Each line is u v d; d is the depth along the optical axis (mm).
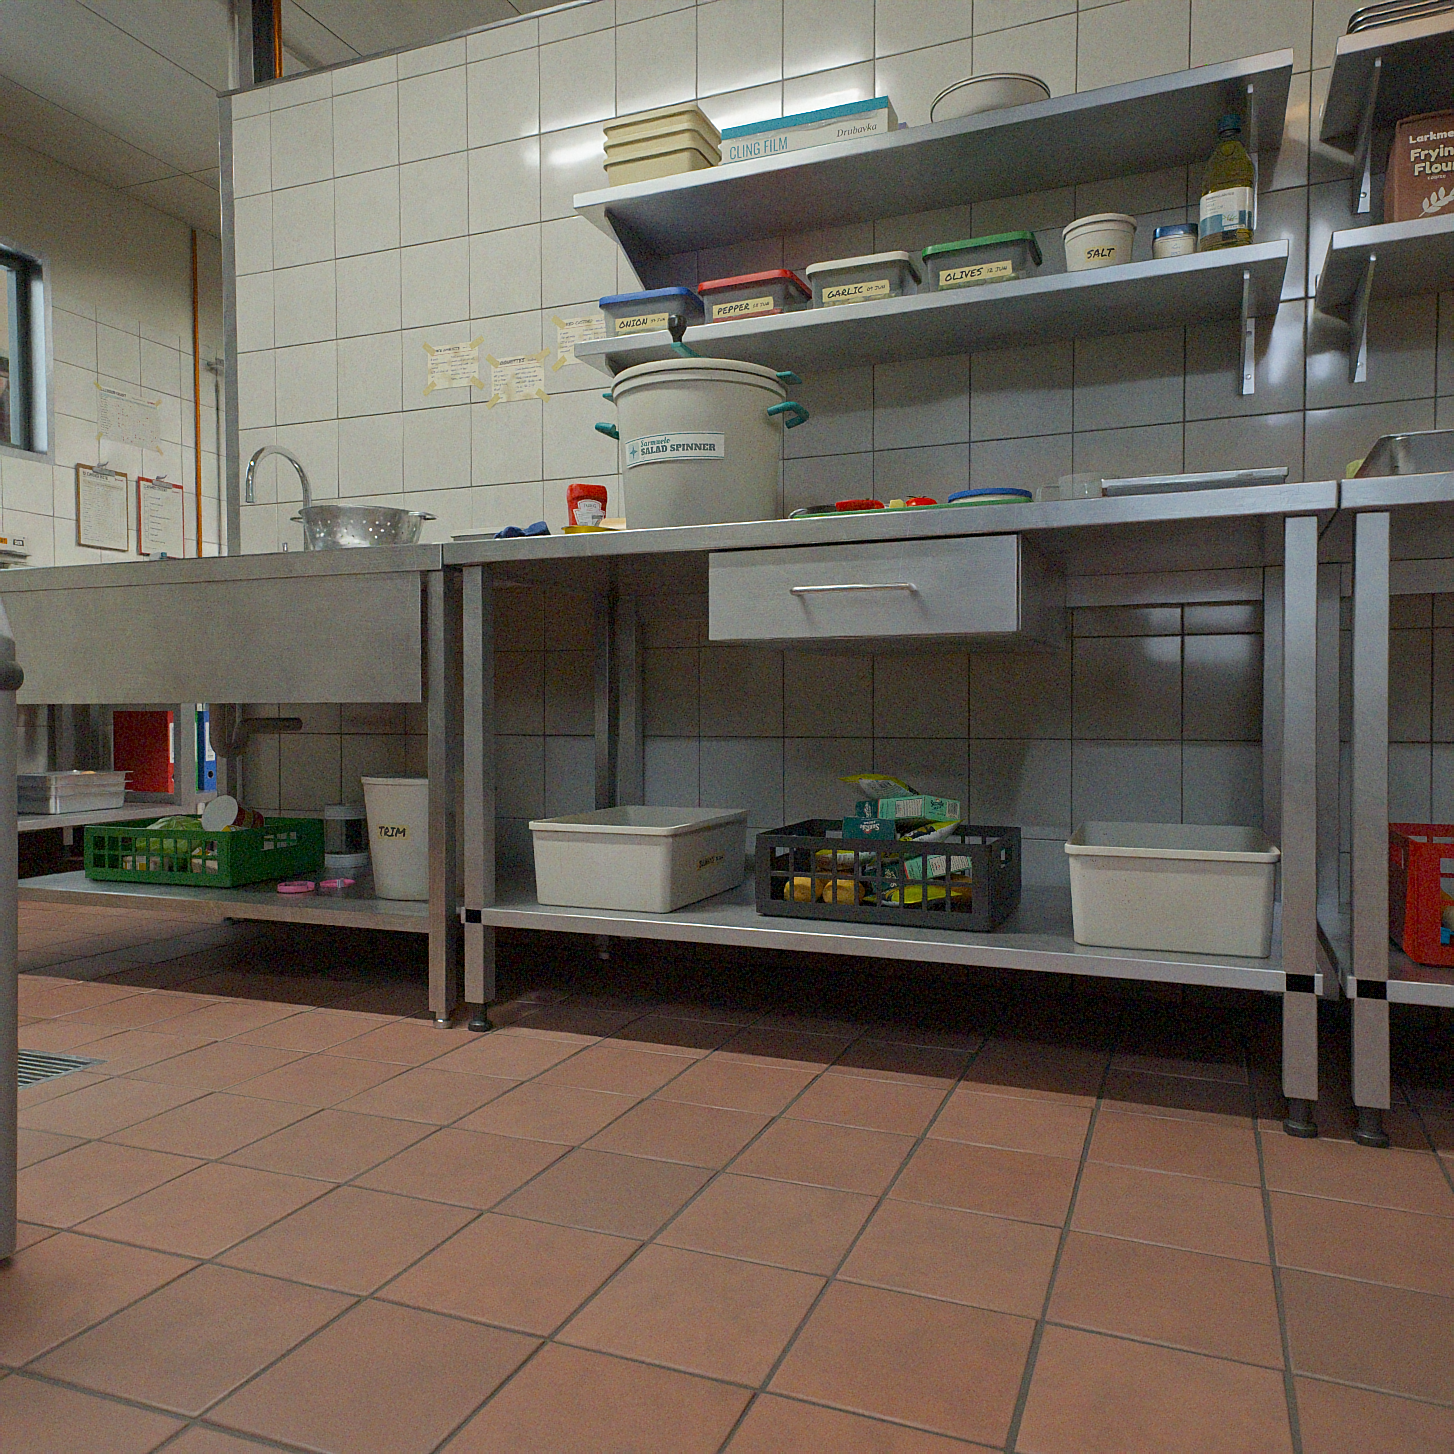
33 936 2989
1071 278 2023
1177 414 2240
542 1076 1825
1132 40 2265
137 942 2894
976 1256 1228
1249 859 1638
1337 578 2078
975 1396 985
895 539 1756
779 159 2224
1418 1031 2085
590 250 2721
